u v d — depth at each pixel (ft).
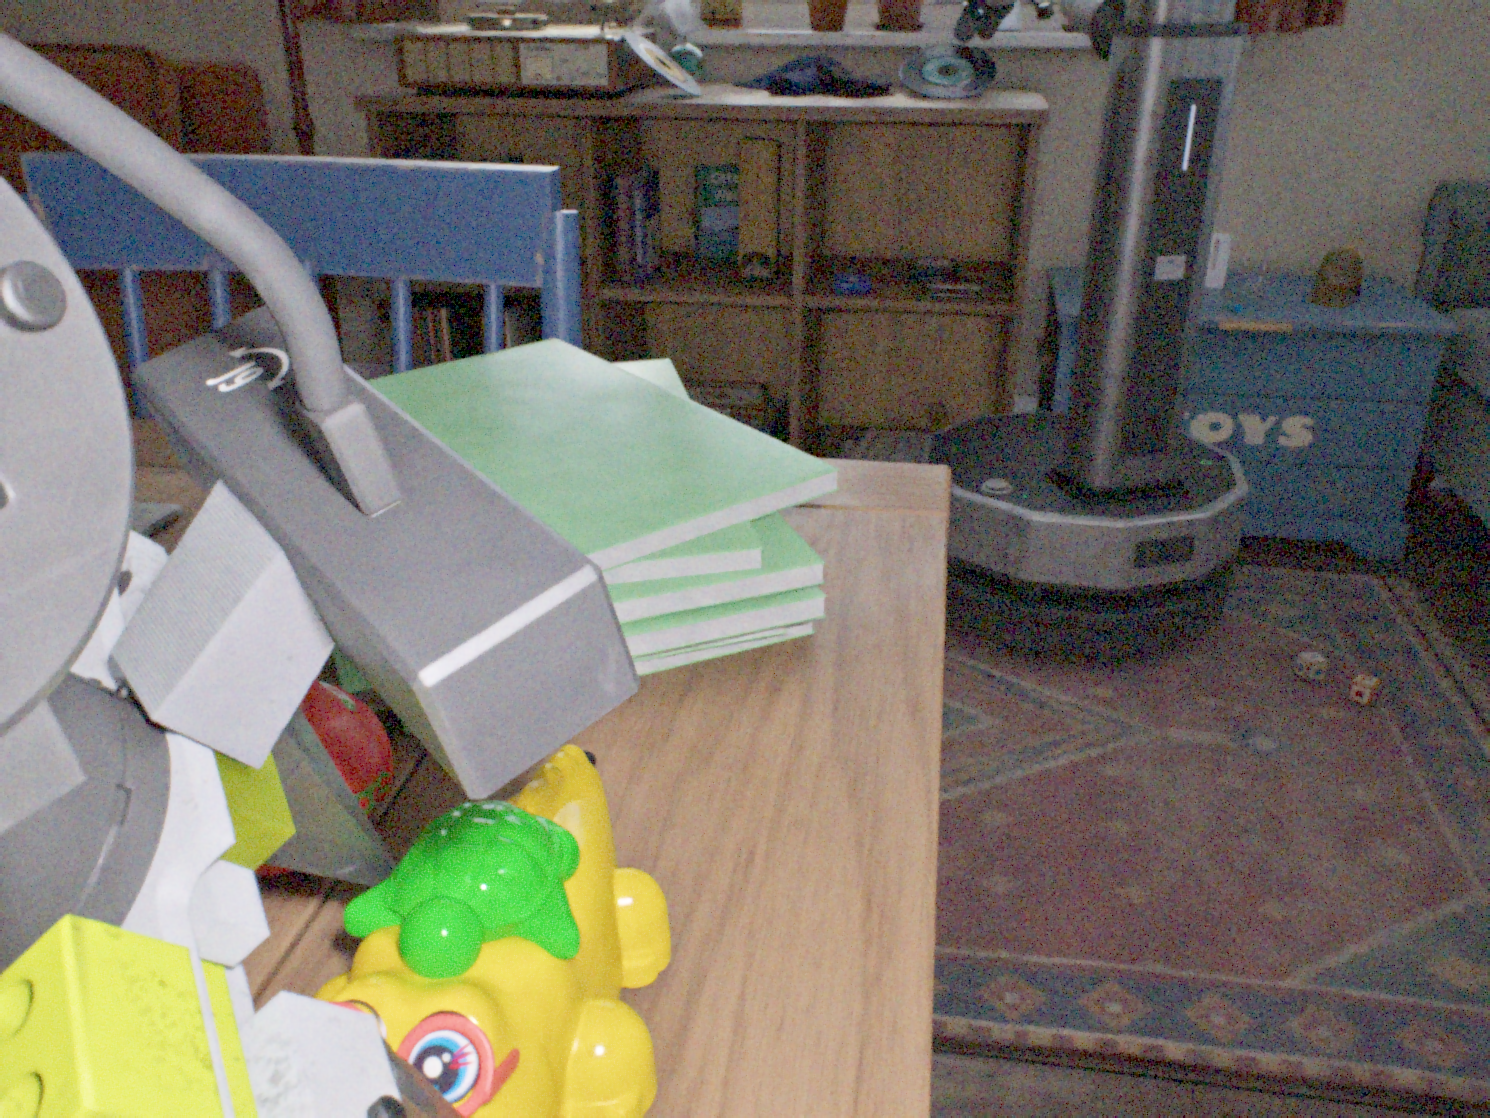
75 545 0.374
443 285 8.125
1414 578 7.662
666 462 1.783
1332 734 6.070
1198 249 5.995
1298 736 6.052
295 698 0.706
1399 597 7.400
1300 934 4.827
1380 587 7.509
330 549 0.630
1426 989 4.577
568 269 2.851
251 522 0.682
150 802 0.657
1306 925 4.872
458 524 0.625
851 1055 1.084
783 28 8.846
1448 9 7.865
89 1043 0.518
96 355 0.391
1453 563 7.855
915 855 1.325
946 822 5.436
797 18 9.000
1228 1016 4.450
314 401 0.609
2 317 0.366
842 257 8.873
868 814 1.389
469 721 0.573
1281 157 8.335
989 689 6.429
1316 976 4.629
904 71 7.795
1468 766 5.838
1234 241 8.586
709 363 9.378
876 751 1.500
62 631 0.366
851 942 1.208
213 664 0.668
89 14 9.150
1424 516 8.519
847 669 1.674
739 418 8.442
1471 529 8.331
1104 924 4.867
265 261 0.563
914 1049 1.090
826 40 8.366
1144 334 6.085
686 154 8.794
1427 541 8.157
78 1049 0.515
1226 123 5.788
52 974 0.543
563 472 1.757
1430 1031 4.399
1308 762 5.855
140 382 0.805
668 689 1.626
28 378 0.371
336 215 2.926
